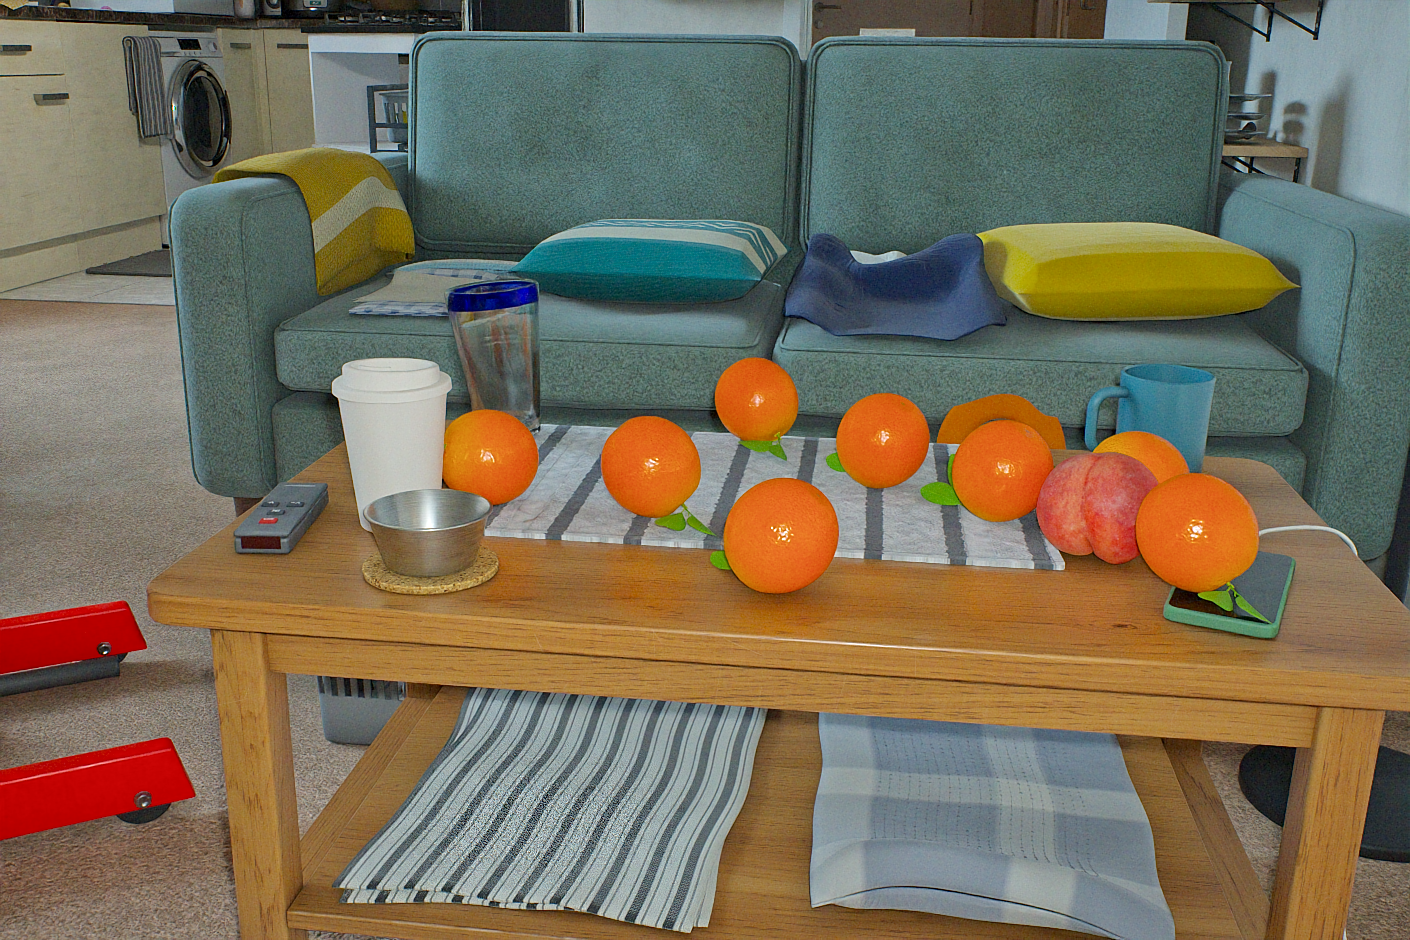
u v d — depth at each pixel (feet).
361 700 5.191
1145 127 7.424
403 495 3.375
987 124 7.510
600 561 3.378
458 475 3.611
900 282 6.437
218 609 3.121
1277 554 3.390
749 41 7.716
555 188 7.891
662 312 6.564
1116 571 3.360
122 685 5.740
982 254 6.414
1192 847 3.807
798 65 7.708
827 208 7.721
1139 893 3.440
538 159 7.886
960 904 3.411
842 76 7.627
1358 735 2.951
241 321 6.292
